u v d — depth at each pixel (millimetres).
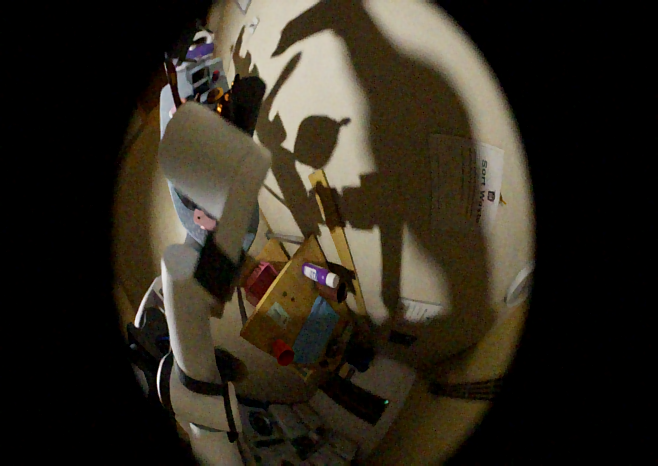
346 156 308
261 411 611
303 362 617
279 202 731
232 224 56
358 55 89
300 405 1401
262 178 68
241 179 56
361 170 305
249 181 60
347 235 504
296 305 581
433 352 495
